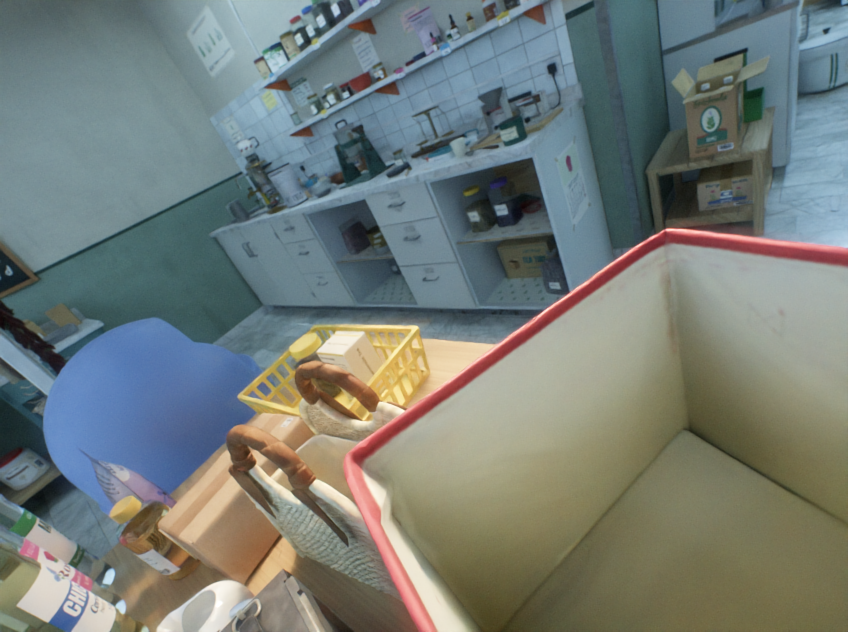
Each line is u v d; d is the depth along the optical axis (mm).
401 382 693
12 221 2742
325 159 3098
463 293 2288
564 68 1843
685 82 1945
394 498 260
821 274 225
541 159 1618
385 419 434
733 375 311
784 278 243
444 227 2077
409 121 2475
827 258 218
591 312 291
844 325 228
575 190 1866
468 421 269
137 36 3211
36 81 2807
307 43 2364
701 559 325
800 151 2493
